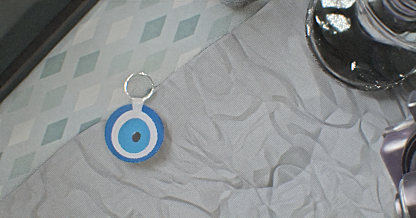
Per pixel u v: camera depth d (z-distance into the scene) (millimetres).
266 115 874
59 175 878
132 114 869
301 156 871
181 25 881
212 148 874
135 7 884
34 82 884
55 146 881
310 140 871
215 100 876
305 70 874
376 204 865
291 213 869
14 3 1127
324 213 868
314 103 872
